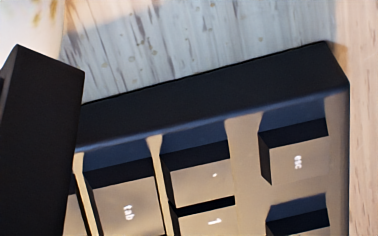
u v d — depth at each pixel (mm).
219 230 282
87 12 249
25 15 197
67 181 52
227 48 269
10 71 57
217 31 264
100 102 267
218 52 269
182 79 271
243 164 274
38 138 54
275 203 288
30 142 53
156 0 252
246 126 264
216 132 263
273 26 268
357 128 305
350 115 300
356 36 279
